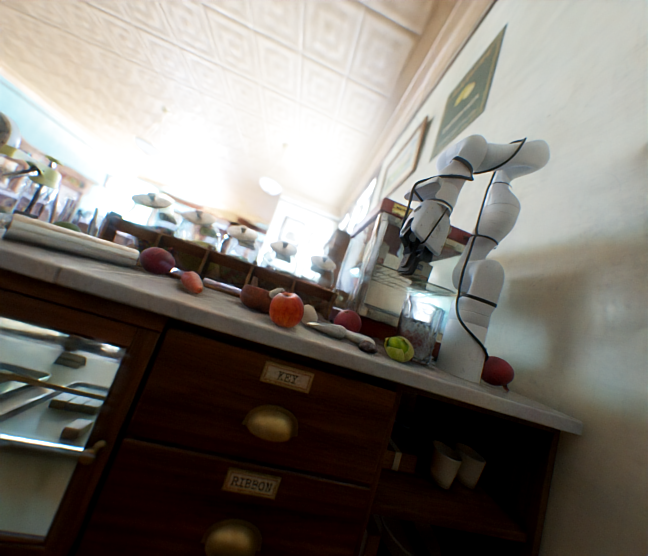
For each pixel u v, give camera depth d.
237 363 0.330
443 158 0.499
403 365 0.395
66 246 0.393
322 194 5.248
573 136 0.648
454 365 0.495
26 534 0.287
